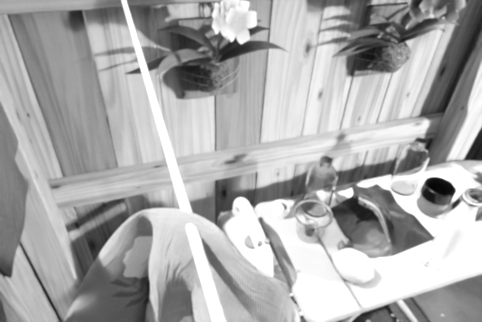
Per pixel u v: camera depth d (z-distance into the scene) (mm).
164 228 250
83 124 920
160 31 841
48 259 986
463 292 1871
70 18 767
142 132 987
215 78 853
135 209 1146
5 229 550
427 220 1053
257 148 1119
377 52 997
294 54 990
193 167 1067
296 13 920
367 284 886
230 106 1026
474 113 1186
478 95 1140
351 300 852
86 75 849
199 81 879
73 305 329
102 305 333
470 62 1145
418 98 1246
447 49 1153
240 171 1137
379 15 978
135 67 874
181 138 1039
